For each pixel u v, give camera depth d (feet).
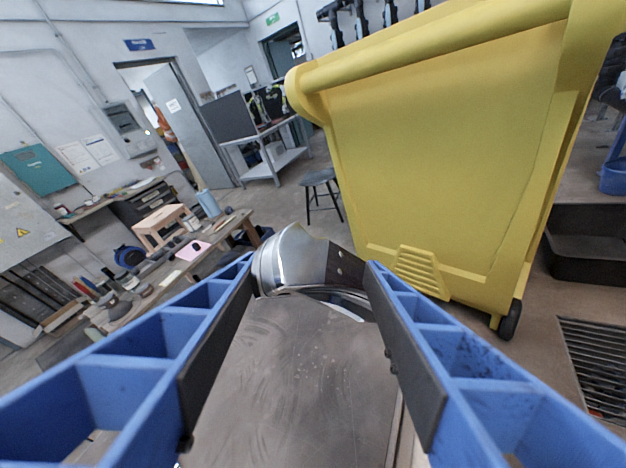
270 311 1.554
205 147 12.934
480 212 2.571
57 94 7.275
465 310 3.998
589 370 2.946
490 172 2.269
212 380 0.175
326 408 1.010
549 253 3.970
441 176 2.619
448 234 3.022
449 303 4.184
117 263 8.558
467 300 3.414
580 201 5.203
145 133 9.094
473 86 1.966
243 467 0.931
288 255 0.247
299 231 0.283
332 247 0.330
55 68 7.212
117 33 8.473
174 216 6.909
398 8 10.480
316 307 1.468
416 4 9.589
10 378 6.072
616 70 6.470
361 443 0.884
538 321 3.536
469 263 3.076
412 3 10.187
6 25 6.394
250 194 12.284
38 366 6.129
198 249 5.080
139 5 9.008
